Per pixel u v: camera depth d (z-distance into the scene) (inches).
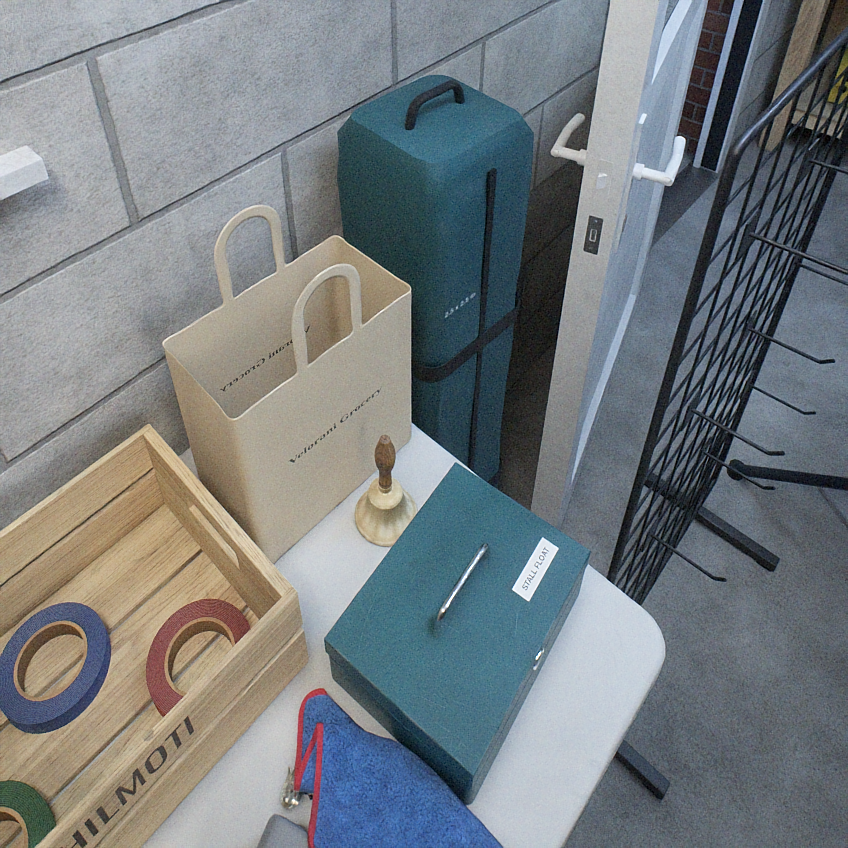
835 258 93.08
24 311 30.85
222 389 36.36
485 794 27.76
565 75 60.13
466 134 36.67
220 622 31.87
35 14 26.60
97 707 30.21
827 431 72.40
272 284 35.97
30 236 29.76
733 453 70.74
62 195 30.14
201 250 37.11
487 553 31.39
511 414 75.28
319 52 38.08
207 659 31.55
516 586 30.68
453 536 32.55
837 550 62.76
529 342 77.19
